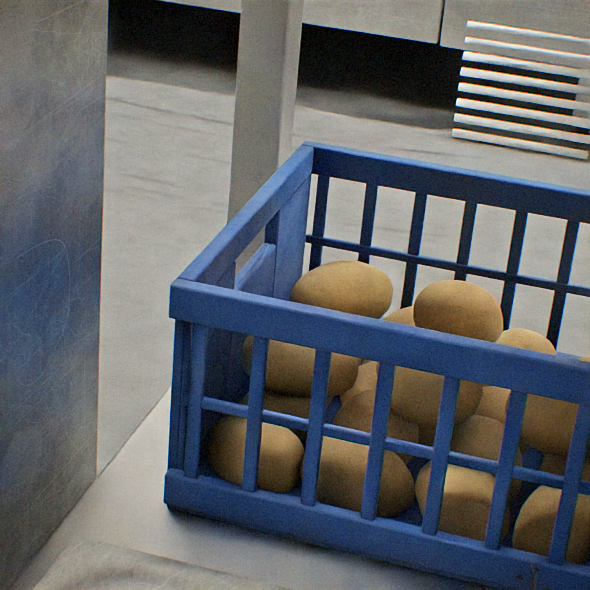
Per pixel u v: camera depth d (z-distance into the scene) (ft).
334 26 7.462
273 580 2.890
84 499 3.097
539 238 6.380
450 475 2.949
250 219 3.186
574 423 2.924
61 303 2.958
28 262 2.755
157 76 8.131
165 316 5.375
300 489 3.130
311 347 2.798
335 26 7.460
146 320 5.332
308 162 3.616
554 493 2.897
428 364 2.736
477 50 7.308
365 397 3.172
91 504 3.082
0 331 2.693
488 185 3.555
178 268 5.778
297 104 7.868
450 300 3.304
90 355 3.184
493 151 7.413
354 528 2.949
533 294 5.826
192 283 2.846
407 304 3.769
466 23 7.268
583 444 2.720
